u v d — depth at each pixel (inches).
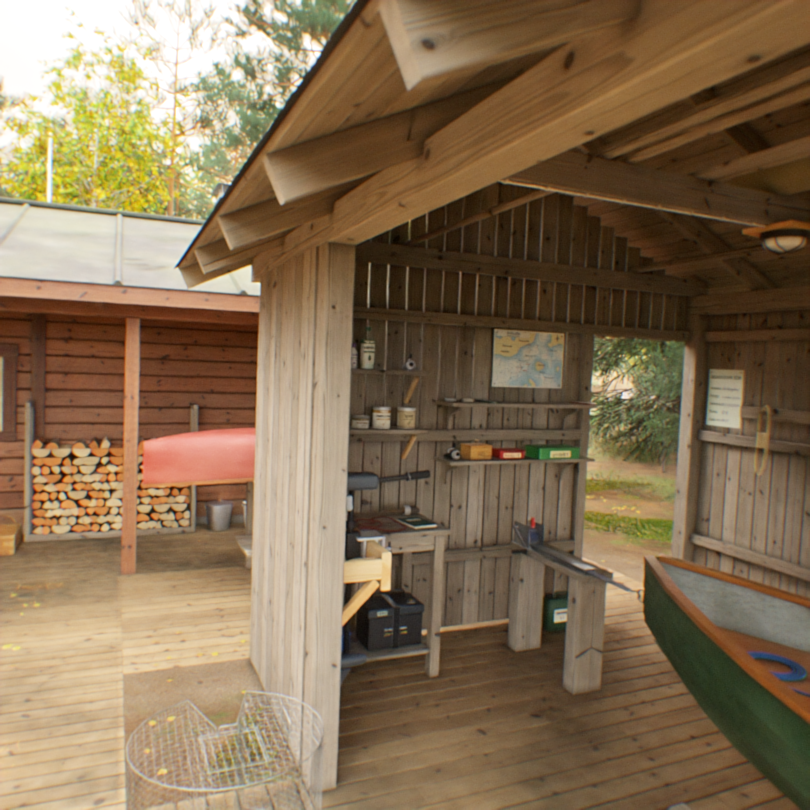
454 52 36.47
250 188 80.32
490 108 57.96
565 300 183.22
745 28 34.59
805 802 81.81
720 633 95.49
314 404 107.78
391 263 159.47
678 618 108.43
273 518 132.36
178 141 1165.40
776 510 177.29
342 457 105.88
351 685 144.23
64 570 212.16
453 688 144.97
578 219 183.18
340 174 67.22
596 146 156.62
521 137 53.40
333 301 103.63
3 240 211.70
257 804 104.15
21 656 151.08
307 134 62.51
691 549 202.22
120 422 263.10
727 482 191.81
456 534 174.56
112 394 261.11
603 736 127.77
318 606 105.93
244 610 184.66
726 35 35.49
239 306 202.49
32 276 180.90
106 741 119.50
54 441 245.33
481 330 173.51
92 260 208.25
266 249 128.09
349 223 92.95
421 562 169.12
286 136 59.92
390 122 68.93
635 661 161.75
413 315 163.80
